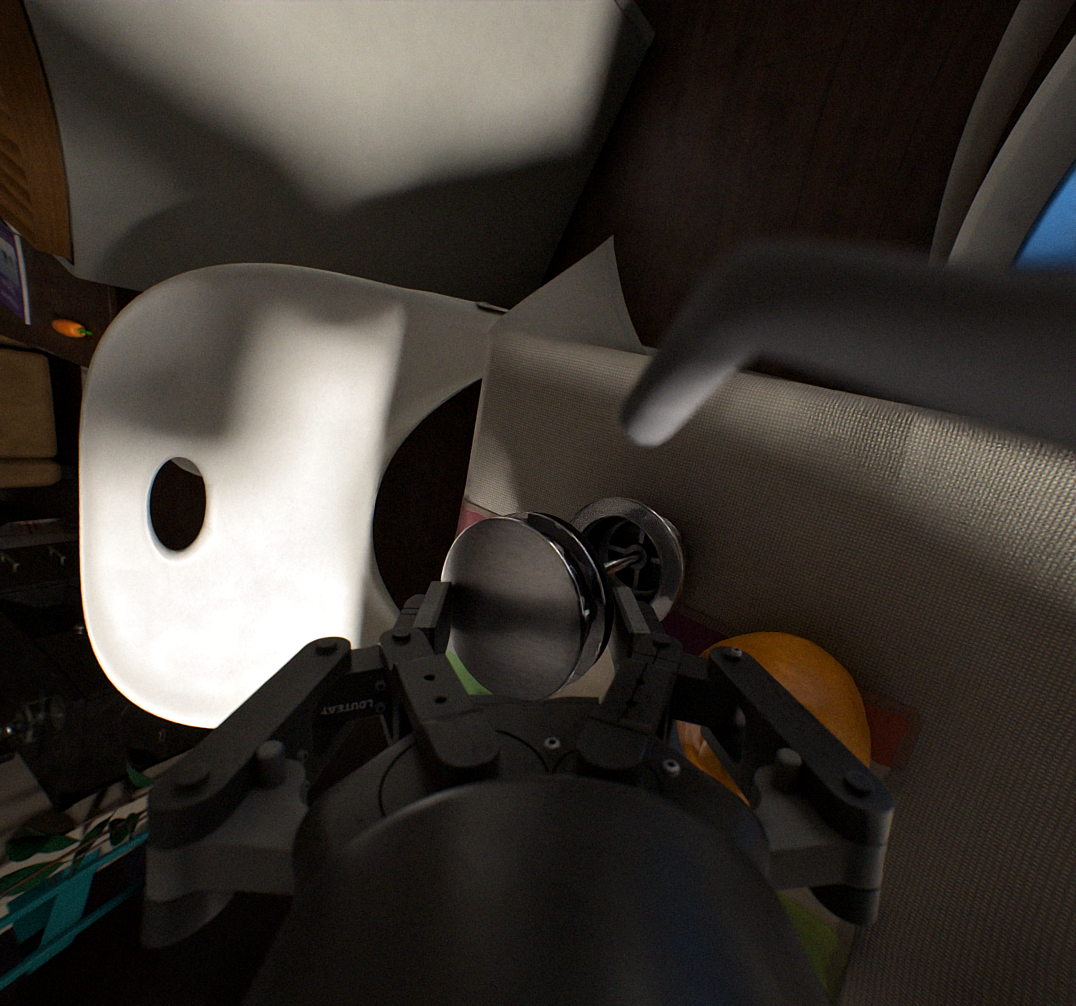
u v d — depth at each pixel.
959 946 0.224
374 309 0.508
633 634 0.166
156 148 0.631
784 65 0.889
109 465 0.476
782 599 0.246
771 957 0.059
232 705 0.571
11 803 1.928
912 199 0.808
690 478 0.265
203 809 0.097
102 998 3.115
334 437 0.563
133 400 0.465
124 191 0.634
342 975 0.054
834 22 0.852
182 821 0.096
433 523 1.469
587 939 0.052
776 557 0.246
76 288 1.512
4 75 0.569
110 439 0.469
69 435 3.116
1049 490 0.192
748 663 0.151
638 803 0.070
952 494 0.207
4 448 2.877
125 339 0.439
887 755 0.227
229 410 0.507
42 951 1.967
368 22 0.693
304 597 0.600
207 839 0.098
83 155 0.606
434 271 0.981
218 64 0.628
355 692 0.147
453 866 0.060
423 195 0.878
